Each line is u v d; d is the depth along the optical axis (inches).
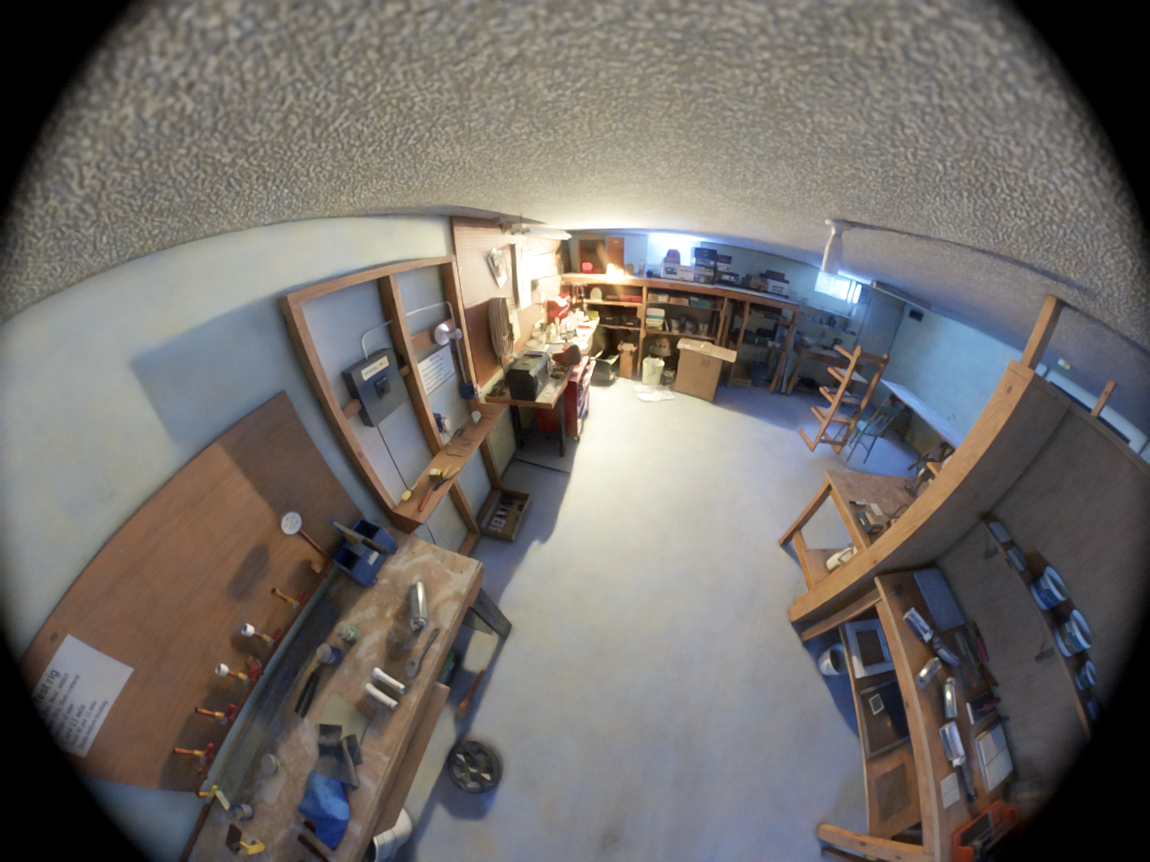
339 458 33.76
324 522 29.88
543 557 72.24
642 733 34.13
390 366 39.51
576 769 28.62
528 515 84.49
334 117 6.55
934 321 74.86
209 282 11.45
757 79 5.72
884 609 24.30
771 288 118.47
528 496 86.11
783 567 61.48
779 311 128.93
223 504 15.14
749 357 160.13
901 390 96.90
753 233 61.47
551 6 3.38
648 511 84.47
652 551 72.47
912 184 6.84
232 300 14.64
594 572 68.16
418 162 17.03
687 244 131.06
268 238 16.44
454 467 51.80
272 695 13.30
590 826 18.51
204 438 13.56
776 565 62.54
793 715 29.24
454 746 29.52
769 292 115.57
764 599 55.09
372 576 32.03
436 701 23.40
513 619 57.08
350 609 27.46
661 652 48.94
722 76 6.36
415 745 17.37
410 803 18.08
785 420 123.77
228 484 15.99
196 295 10.46
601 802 22.63
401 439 48.21
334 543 31.36
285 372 23.50
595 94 9.93
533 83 8.62
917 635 16.48
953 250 10.55
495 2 2.91
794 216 30.13
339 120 7.01
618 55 6.25
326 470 30.69
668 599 60.06
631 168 24.71
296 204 14.91
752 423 122.30
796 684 34.81
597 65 7.13
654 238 133.94
